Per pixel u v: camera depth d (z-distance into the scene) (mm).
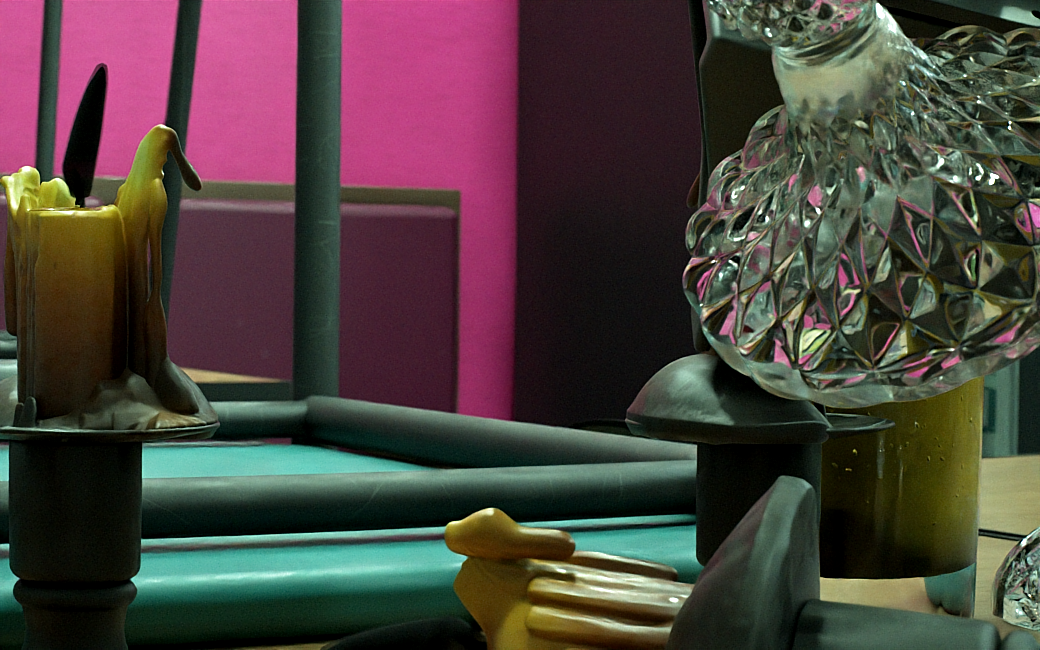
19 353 401
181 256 2983
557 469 573
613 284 3007
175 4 3074
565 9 3154
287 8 3156
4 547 516
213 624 473
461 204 3282
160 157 401
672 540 551
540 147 3213
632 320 2957
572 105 3128
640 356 2935
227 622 474
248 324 3027
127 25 3039
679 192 2856
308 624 484
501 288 3311
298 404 874
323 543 539
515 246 3324
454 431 750
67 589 392
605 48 3045
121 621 401
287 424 867
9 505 399
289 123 3153
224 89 3106
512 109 3329
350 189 3160
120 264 400
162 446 848
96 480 392
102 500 393
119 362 400
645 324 2925
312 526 536
